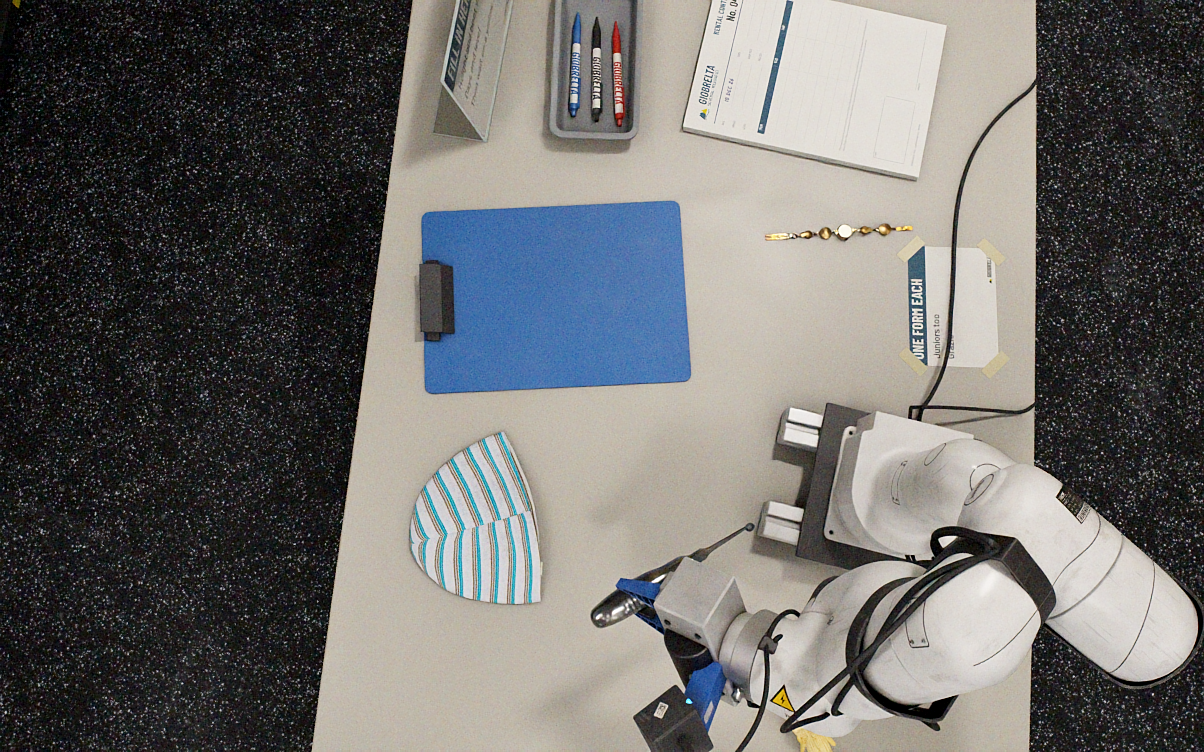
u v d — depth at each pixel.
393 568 1.164
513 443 1.191
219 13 2.100
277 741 1.831
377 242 2.007
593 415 1.197
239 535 1.900
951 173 1.253
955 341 1.213
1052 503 0.664
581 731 1.131
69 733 1.832
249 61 2.080
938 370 1.207
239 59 2.081
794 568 1.164
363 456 1.188
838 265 1.231
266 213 2.019
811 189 1.250
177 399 1.948
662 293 1.222
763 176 1.253
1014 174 1.253
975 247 1.235
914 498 0.925
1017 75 1.278
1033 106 1.270
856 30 1.277
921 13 1.294
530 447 1.190
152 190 2.028
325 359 1.963
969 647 0.621
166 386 1.953
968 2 1.297
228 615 1.872
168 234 2.011
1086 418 1.940
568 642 1.148
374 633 1.151
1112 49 2.084
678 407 1.199
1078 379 1.954
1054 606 0.650
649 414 1.197
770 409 1.198
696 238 1.238
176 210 2.020
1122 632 0.651
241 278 1.993
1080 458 1.925
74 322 1.977
